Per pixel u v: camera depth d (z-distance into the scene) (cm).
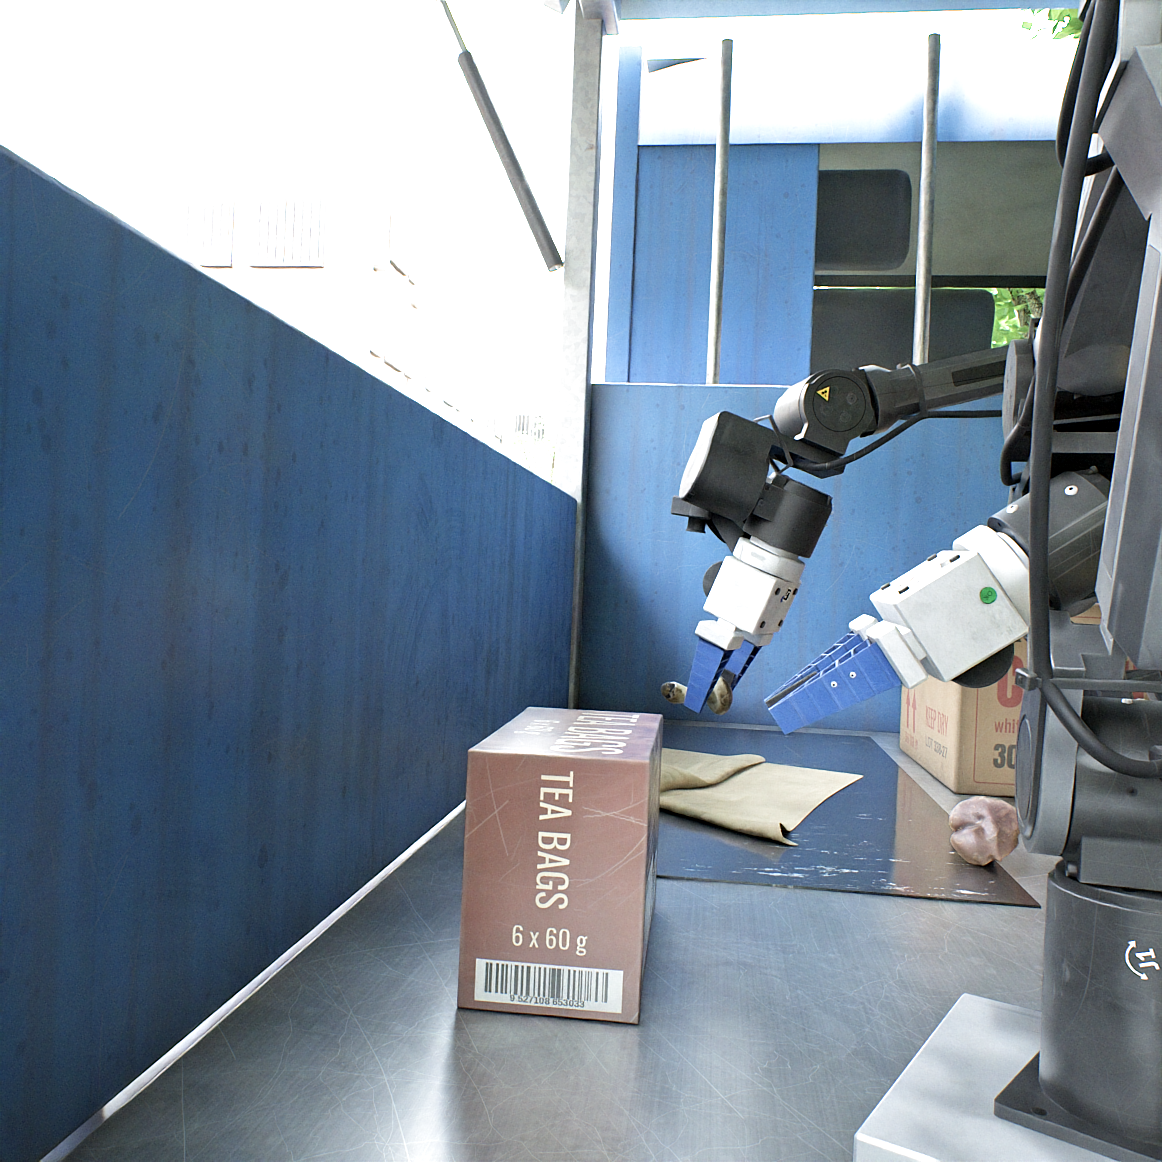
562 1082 40.8
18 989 31.4
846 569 148.8
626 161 163.5
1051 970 37.8
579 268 149.2
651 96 164.4
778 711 52.1
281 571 49.0
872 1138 35.3
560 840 46.7
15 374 30.1
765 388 150.5
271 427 47.3
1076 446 51.0
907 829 86.4
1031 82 156.6
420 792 74.3
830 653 54.9
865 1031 46.7
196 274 40.1
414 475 69.5
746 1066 42.8
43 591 31.8
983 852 75.4
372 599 62.1
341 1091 39.3
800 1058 43.8
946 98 158.0
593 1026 46.0
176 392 39.0
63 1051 33.8
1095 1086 35.7
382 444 62.8
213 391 41.8
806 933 59.7
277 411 47.8
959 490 146.8
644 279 163.5
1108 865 36.0
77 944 34.3
